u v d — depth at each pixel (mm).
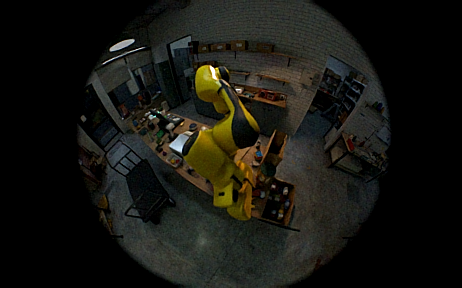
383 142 706
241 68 1730
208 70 333
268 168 611
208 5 849
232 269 632
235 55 1564
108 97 1445
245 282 462
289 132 2251
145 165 1402
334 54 733
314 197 1279
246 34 1189
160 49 1963
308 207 1181
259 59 1457
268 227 1067
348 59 622
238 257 772
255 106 1864
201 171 200
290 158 1884
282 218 983
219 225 1110
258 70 1619
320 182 1452
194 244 872
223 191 223
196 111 2848
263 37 1128
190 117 2861
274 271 549
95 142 1294
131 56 1542
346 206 960
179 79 2939
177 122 1187
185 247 814
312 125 2677
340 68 2110
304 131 2466
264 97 1755
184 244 846
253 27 1049
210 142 212
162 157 879
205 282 435
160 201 1038
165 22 1218
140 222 898
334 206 1057
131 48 1383
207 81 307
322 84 3083
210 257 756
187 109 3205
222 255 791
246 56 1508
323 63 948
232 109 252
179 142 909
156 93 3042
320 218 994
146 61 2134
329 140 1854
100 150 1501
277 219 919
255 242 925
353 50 465
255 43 1262
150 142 1014
